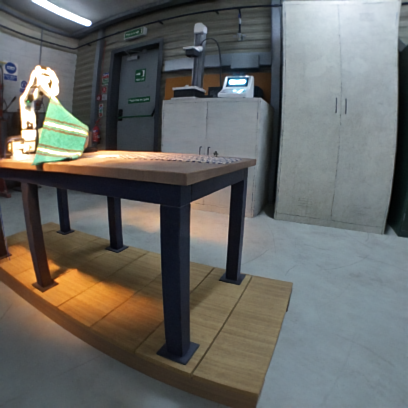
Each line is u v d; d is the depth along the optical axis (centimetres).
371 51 170.8
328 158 205.9
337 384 61.8
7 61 270.1
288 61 201.2
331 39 181.9
